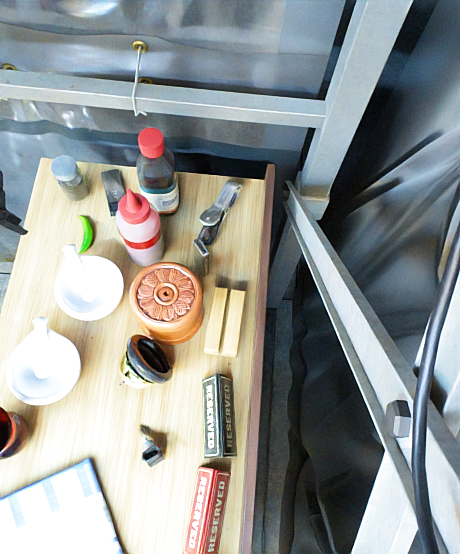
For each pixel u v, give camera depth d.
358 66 0.643
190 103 0.752
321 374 1.630
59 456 0.715
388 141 1.964
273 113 0.755
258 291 0.762
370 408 0.325
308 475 1.521
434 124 2.000
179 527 0.688
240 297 0.777
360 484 1.517
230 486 0.709
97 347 0.772
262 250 0.785
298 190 0.953
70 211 0.853
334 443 1.556
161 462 0.717
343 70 0.655
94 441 0.724
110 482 0.705
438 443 0.224
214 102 0.754
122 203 0.694
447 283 0.205
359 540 0.366
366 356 0.369
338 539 1.463
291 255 1.211
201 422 0.738
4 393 0.743
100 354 0.768
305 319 1.694
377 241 1.808
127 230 0.739
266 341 1.657
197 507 0.678
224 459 0.721
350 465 1.535
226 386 0.731
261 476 1.511
